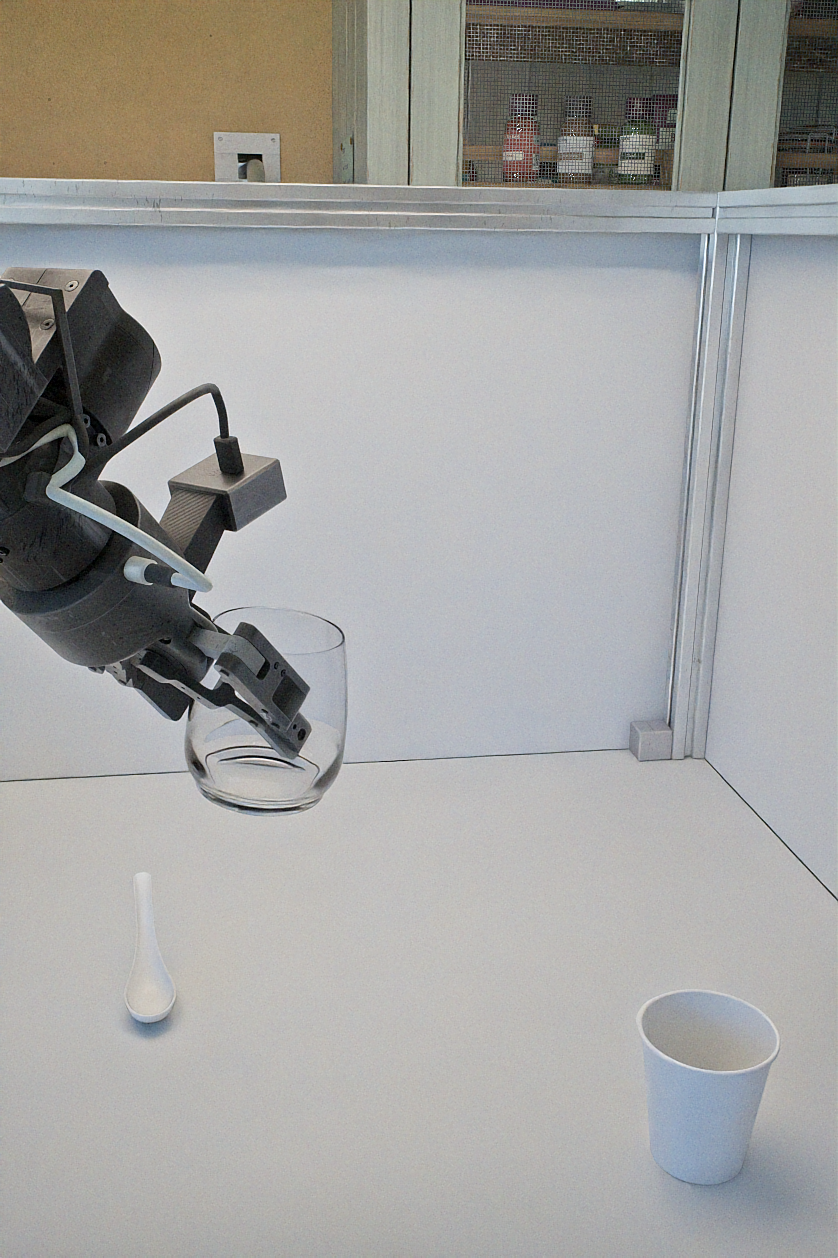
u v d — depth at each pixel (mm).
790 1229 765
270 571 1341
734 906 1132
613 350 1327
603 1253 745
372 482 1329
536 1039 942
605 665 1437
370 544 1349
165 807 1308
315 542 1339
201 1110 861
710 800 1343
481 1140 836
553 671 1429
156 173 1911
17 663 1327
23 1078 891
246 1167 809
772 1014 976
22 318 472
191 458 1291
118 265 1224
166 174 1913
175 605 570
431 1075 900
